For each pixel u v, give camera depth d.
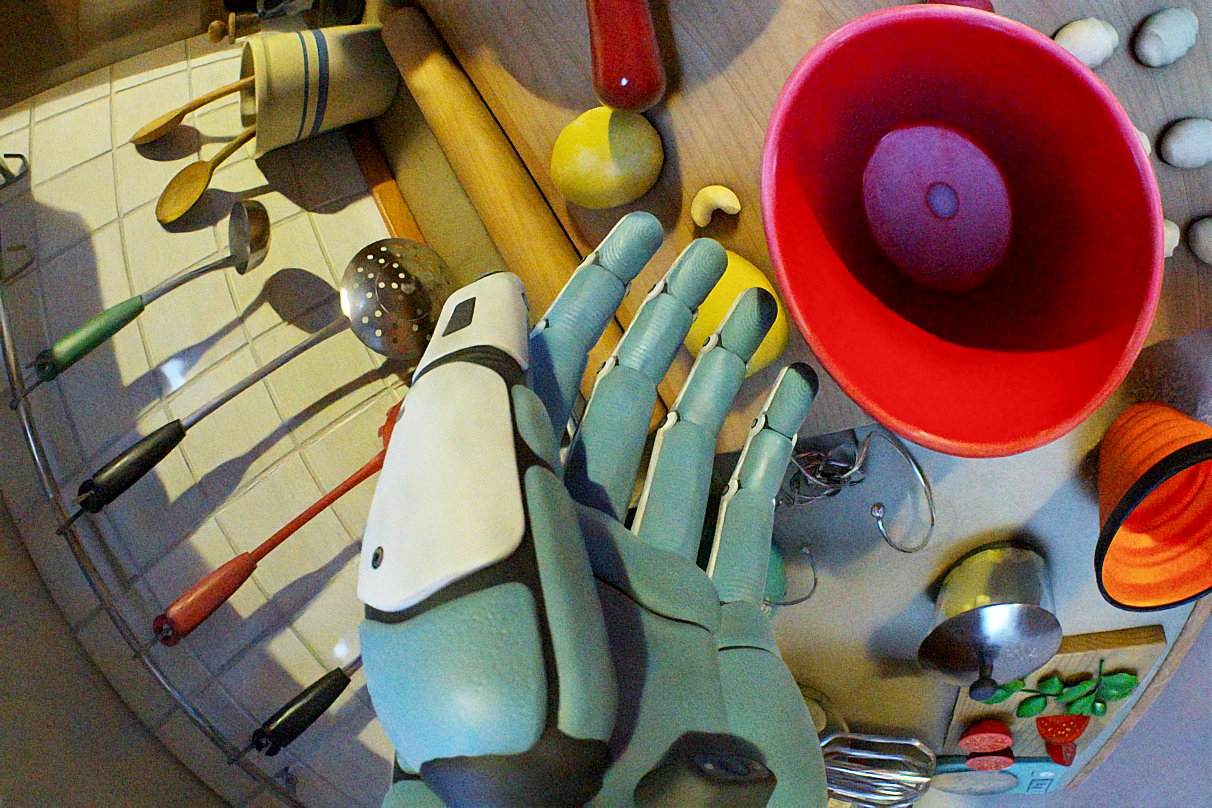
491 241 0.326
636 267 0.118
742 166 0.170
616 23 0.118
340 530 0.288
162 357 0.198
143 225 0.180
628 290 0.121
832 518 0.257
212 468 0.221
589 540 0.069
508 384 0.054
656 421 0.275
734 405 0.242
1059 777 0.137
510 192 0.242
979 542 0.185
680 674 0.057
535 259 0.251
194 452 0.211
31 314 0.094
